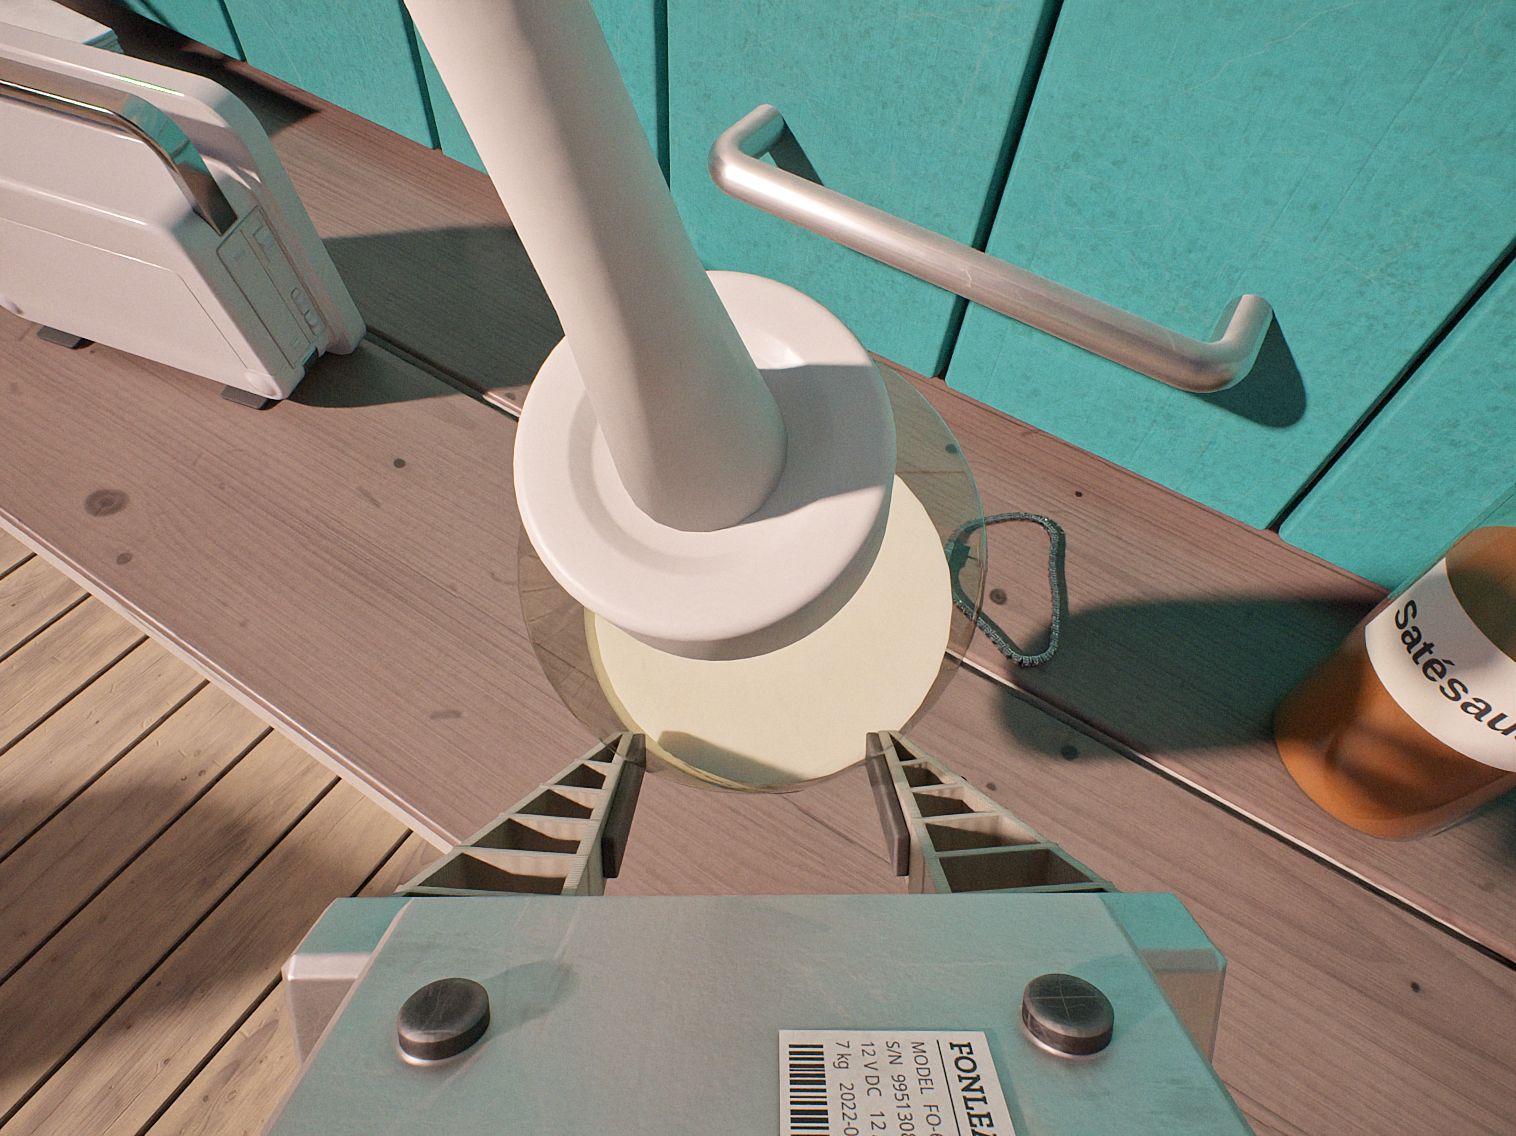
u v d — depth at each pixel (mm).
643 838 289
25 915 1172
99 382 389
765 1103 55
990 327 370
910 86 319
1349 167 264
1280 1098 259
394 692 313
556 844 116
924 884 106
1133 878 294
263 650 319
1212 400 338
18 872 1202
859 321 405
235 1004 1129
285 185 332
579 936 70
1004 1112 54
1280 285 297
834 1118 53
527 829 116
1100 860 296
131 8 549
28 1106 1051
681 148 393
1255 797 314
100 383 389
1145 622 355
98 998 1122
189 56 556
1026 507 386
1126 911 92
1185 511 392
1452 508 317
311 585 336
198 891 1205
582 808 124
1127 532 382
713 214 409
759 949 68
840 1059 58
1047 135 305
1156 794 312
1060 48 284
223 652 317
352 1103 55
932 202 345
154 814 1261
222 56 559
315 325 373
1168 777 324
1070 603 358
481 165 472
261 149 316
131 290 342
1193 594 365
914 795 123
